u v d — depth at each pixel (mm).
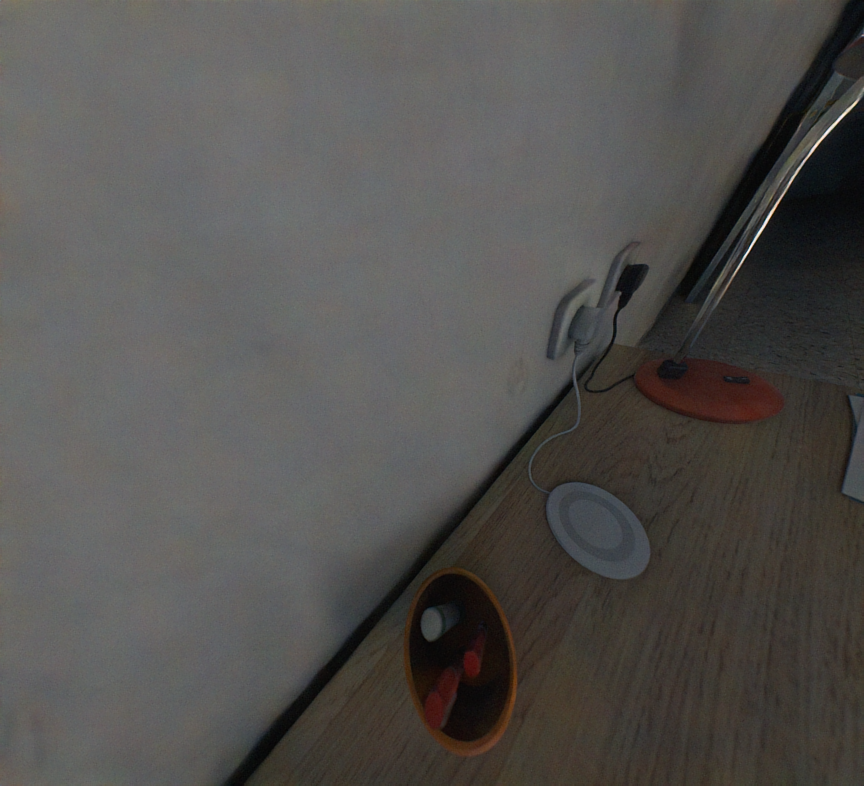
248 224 54
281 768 169
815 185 2550
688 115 228
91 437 51
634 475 265
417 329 105
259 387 71
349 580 169
